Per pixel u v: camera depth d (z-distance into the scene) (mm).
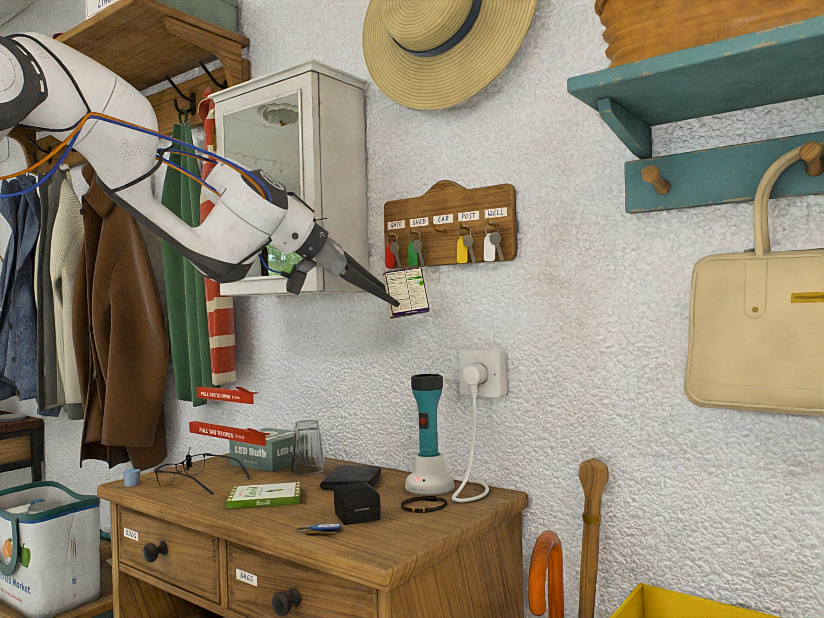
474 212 1161
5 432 2198
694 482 963
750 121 907
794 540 887
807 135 844
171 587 1127
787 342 775
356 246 1308
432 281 1249
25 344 2019
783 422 891
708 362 838
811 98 862
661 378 990
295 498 1082
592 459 1021
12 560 1489
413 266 1228
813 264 772
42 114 740
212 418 1691
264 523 991
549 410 1105
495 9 1084
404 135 1282
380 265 1328
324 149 1237
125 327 1713
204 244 942
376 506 991
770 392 788
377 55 1241
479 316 1186
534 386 1121
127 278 1742
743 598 928
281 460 1322
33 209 2050
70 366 1876
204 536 1063
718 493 944
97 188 1712
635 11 778
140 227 1880
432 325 1251
